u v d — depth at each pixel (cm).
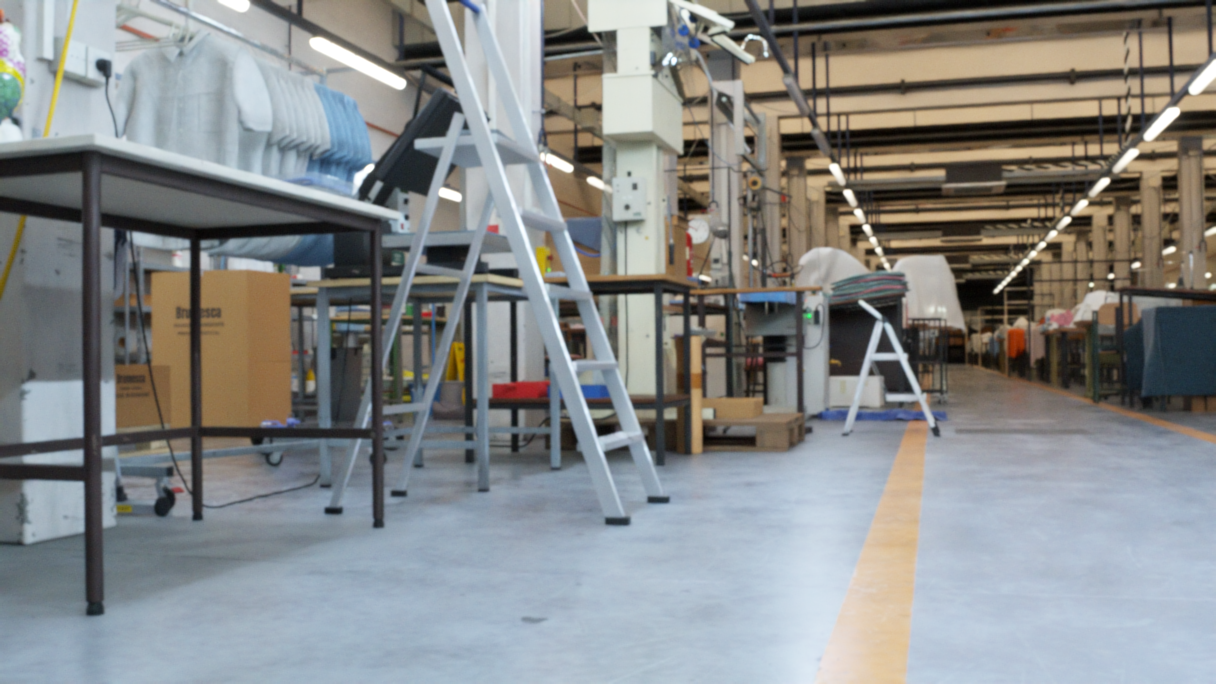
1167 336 829.6
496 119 629.1
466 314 498.1
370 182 412.8
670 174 977.2
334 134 440.6
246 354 665.0
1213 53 1007.4
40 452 264.0
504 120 627.7
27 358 278.7
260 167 408.7
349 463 333.0
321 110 434.5
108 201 266.2
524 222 337.6
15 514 278.1
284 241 426.2
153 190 250.5
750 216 837.9
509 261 626.2
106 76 296.4
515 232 318.4
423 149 333.3
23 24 278.9
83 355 200.8
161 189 249.3
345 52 948.4
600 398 485.8
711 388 859.7
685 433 527.5
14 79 243.0
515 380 551.1
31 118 280.5
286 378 704.7
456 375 1022.9
